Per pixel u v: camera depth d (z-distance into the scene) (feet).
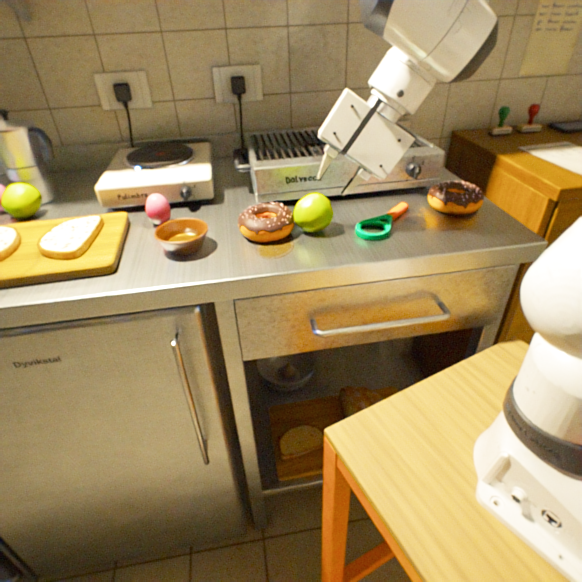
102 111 3.353
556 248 1.068
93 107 3.326
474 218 2.543
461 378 2.269
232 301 2.308
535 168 3.038
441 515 1.677
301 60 3.389
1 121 2.675
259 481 3.392
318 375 4.558
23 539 3.113
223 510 3.366
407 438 1.973
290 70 3.418
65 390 2.341
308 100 3.575
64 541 3.225
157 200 2.483
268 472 3.642
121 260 2.257
